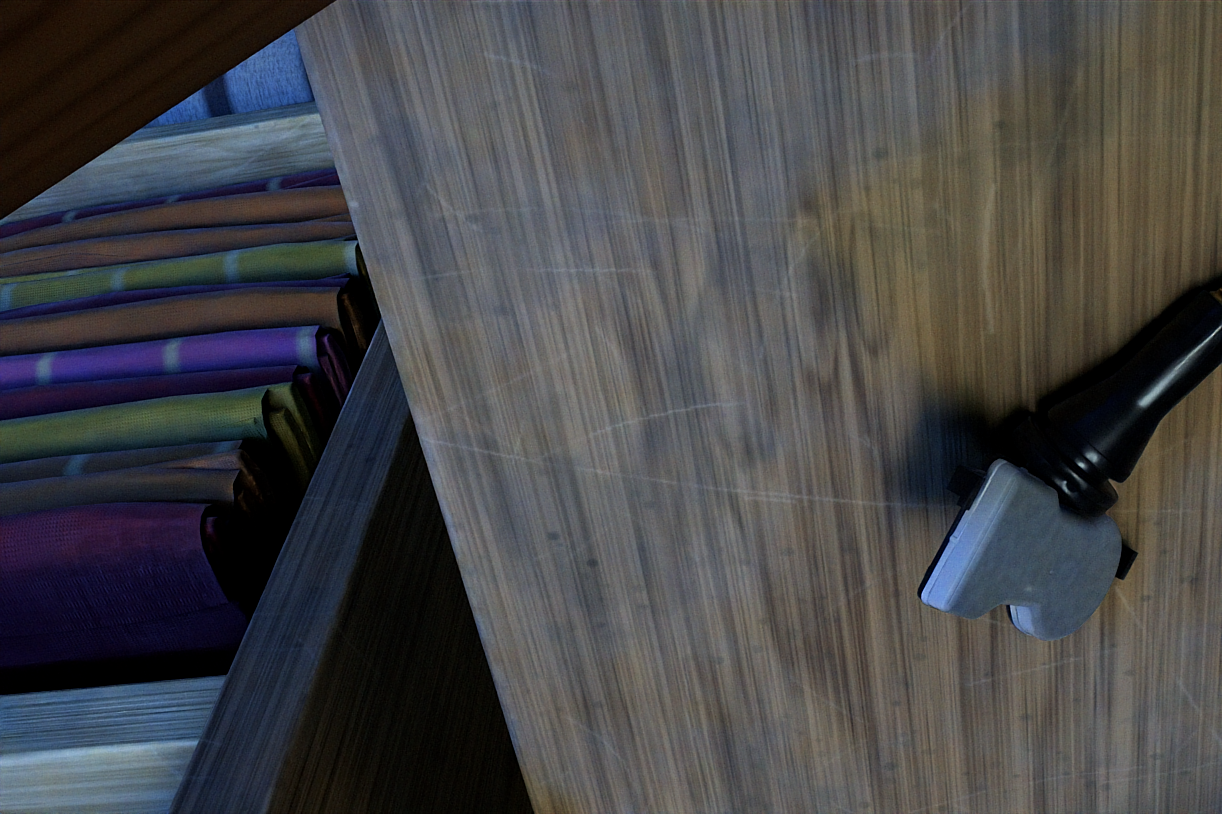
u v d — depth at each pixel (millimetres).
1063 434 216
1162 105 201
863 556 249
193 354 465
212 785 244
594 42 202
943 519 243
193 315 482
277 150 585
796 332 225
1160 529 241
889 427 234
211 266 523
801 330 225
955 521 207
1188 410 227
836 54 200
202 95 731
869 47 199
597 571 255
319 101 211
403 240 222
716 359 229
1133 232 211
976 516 205
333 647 275
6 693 395
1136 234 212
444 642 349
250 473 393
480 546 254
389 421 340
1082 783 275
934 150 207
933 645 259
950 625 256
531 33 202
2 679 392
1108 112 202
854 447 236
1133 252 213
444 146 213
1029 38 197
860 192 211
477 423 240
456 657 358
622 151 211
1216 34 194
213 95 730
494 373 234
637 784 285
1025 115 203
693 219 216
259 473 398
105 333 487
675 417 236
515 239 220
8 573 370
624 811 290
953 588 205
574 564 255
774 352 228
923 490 240
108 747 264
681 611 259
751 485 242
